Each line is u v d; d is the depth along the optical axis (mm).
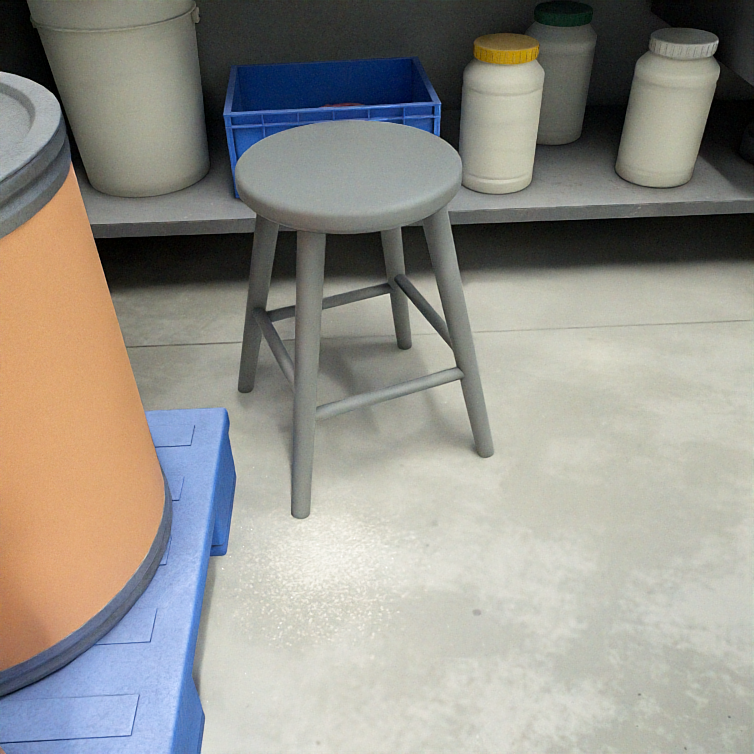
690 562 992
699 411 1224
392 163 936
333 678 873
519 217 1407
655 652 891
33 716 691
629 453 1152
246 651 902
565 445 1168
